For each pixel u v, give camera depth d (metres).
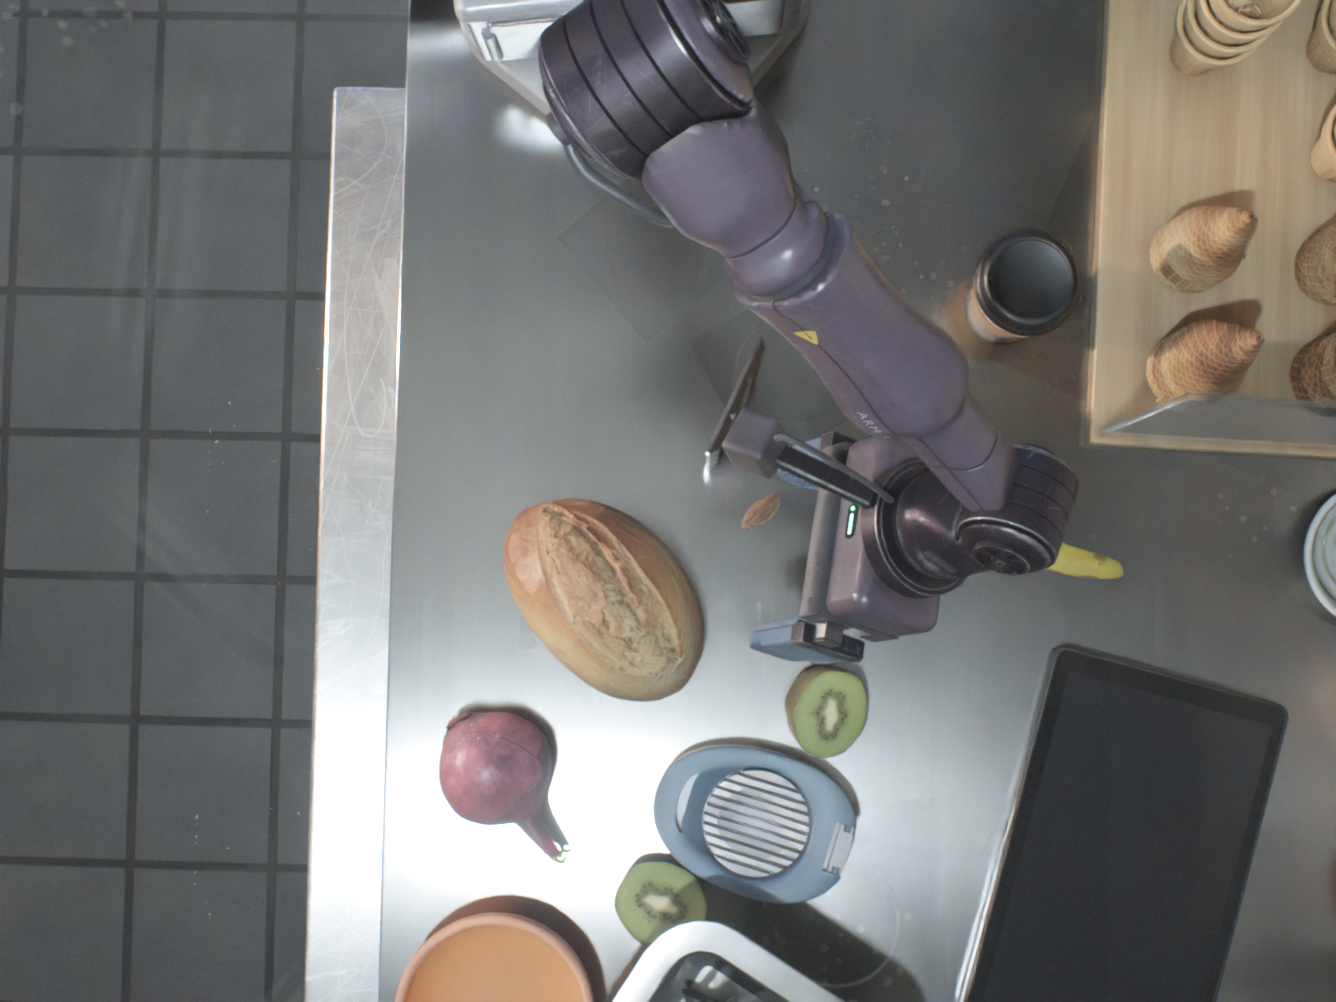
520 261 1.342
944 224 1.339
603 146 0.790
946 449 0.919
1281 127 1.318
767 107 1.345
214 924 2.230
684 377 1.336
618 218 1.342
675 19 0.770
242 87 2.281
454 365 1.339
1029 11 1.345
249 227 2.272
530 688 1.326
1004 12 1.346
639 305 1.339
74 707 2.246
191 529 2.255
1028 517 0.948
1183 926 1.294
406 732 1.326
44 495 2.259
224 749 2.241
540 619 1.263
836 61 1.346
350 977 1.374
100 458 2.260
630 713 1.324
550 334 1.339
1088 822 1.298
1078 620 1.323
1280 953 1.309
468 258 1.342
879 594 1.022
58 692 2.247
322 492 1.393
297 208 2.273
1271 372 1.310
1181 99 1.321
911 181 1.340
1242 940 1.310
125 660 2.248
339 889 1.378
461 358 1.339
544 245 1.342
